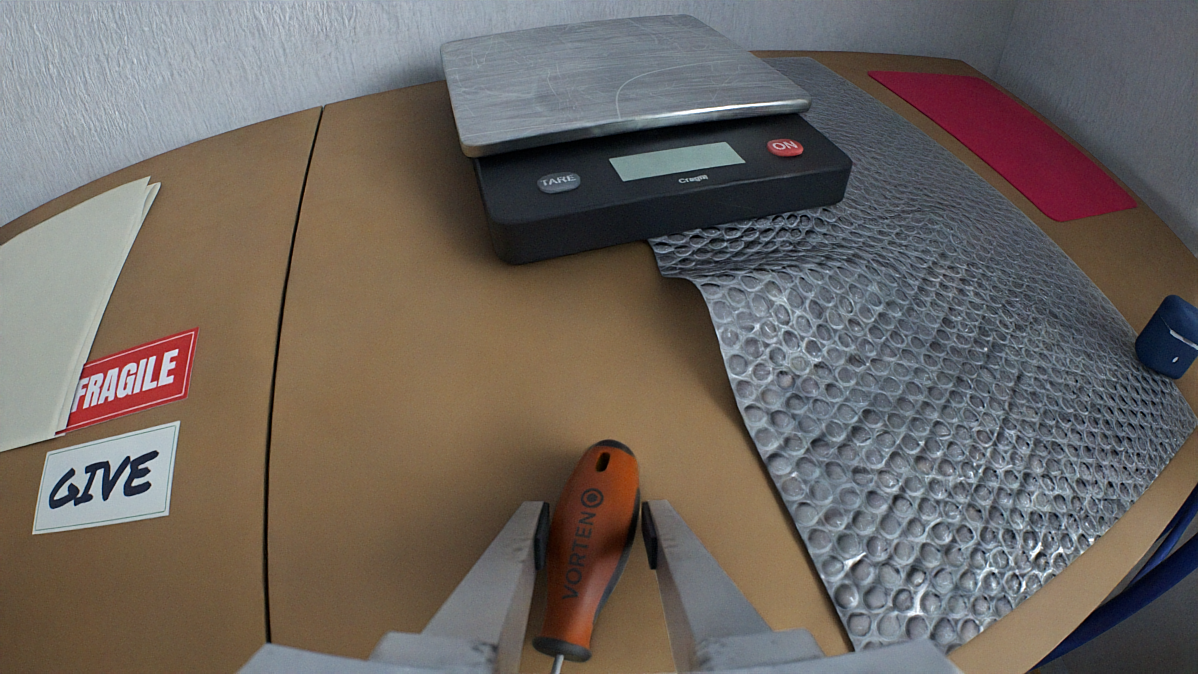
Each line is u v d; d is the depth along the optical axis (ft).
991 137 1.395
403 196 1.103
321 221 1.052
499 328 0.853
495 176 0.951
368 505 0.650
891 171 1.203
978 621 0.526
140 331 0.847
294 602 0.556
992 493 0.644
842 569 0.593
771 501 0.658
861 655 0.230
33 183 1.250
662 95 1.058
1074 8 1.562
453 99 1.084
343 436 0.717
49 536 0.551
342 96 1.554
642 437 0.724
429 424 0.734
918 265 0.968
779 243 0.999
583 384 0.782
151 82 1.265
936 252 0.997
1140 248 1.071
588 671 0.524
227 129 1.481
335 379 0.783
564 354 0.819
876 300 0.901
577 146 1.015
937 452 0.695
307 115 1.413
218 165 1.251
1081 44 1.611
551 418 0.744
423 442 0.715
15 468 0.617
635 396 0.769
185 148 1.348
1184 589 1.323
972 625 0.524
